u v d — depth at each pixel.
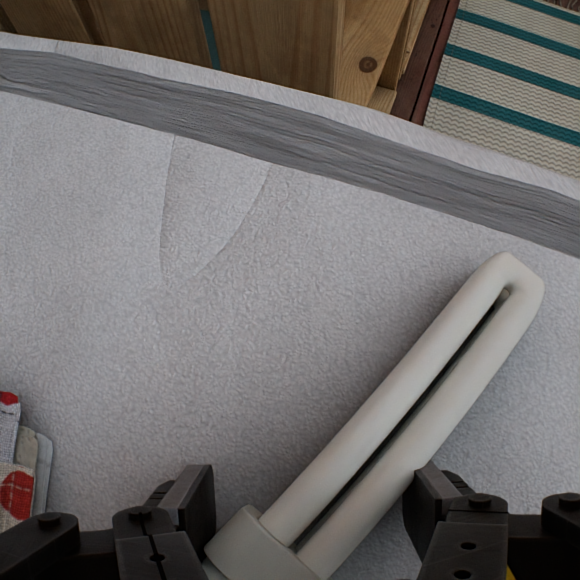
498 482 0.147
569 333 0.163
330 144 0.192
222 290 0.172
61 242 0.179
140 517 0.094
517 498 0.145
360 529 0.119
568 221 0.178
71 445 0.152
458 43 0.917
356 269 0.173
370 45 0.512
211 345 0.164
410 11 0.663
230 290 0.172
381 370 0.161
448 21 0.947
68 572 0.086
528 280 0.147
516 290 0.147
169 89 0.204
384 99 0.817
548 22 0.946
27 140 0.198
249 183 0.190
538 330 0.164
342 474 0.125
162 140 0.196
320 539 0.119
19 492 0.134
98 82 0.208
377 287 0.171
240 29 0.300
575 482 0.147
